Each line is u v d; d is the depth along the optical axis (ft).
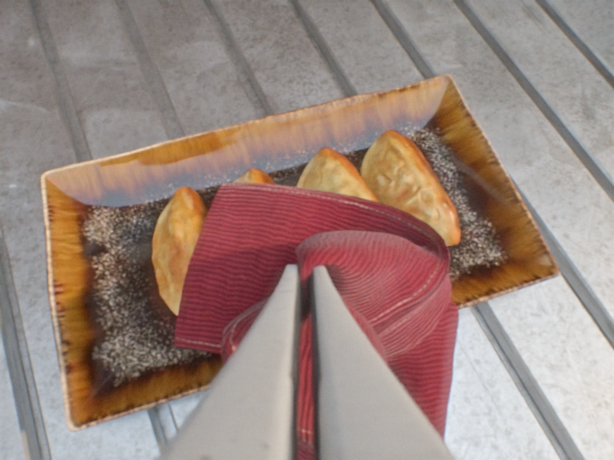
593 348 0.766
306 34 1.084
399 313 0.628
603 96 0.980
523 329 0.776
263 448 0.220
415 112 0.906
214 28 1.037
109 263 0.781
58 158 0.888
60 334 0.689
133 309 0.753
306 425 0.565
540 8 1.081
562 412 0.724
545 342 0.768
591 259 0.830
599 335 0.775
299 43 1.020
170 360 0.716
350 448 0.220
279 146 0.866
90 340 0.710
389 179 0.814
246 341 0.332
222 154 0.850
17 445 0.688
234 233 0.729
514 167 0.904
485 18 1.064
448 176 0.864
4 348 0.744
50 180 0.797
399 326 0.642
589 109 0.965
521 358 0.758
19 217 0.836
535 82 0.991
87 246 0.780
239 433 0.231
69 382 0.664
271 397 0.262
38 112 0.930
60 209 0.785
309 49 1.014
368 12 1.063
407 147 0.821
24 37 1.008
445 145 0.884
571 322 0.782
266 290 0.710
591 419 0.721
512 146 0.924
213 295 0.697
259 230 0.731
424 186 0.787
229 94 0.959
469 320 0.780
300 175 0.862
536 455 0.699
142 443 0.693
